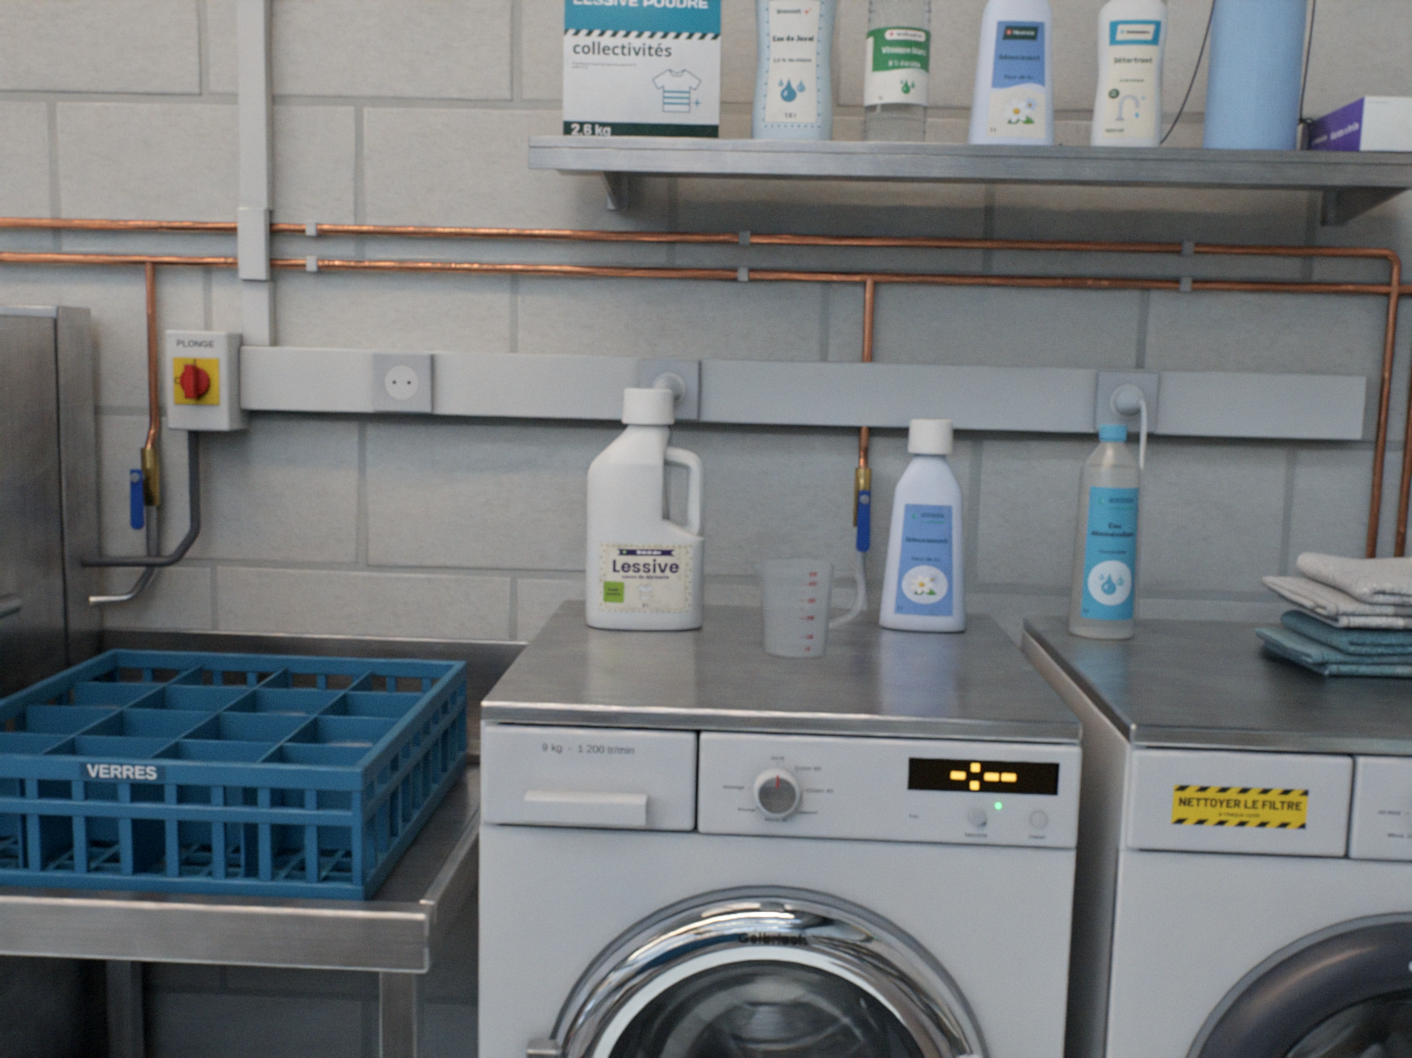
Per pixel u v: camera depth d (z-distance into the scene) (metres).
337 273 2.007
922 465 1.755
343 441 2.038
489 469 2.033
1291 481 1.987
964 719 1.356
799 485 2.017
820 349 1.992
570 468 2.028
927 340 1.982
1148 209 1.946
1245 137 1.704
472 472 2.035
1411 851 1.350
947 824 1.366
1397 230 1.935
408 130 1.976
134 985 2.068
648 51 1.709
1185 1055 1.390
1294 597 1.624
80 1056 2.038
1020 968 1.386
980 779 1.358
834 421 1.957
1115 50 1.709
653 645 1.651
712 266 1.984
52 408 1.907
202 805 1.423
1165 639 1.764
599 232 1.964
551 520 2.039
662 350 2.000
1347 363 1.960
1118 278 1.945
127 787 1.422
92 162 2.002
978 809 1.361
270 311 1.994
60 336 1.917
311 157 1.987
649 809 1.378
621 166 1.675
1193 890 1.368
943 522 1.756
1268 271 1.950
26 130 2.000
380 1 1.955
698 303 1.990
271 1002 2.155
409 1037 1.413
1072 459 1.995
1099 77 1.734
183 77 1.980
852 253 1.972
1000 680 1.518
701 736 1.368
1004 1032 1.395
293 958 1.376
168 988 2.161
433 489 2.041
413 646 2.036
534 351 2.008
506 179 1.979
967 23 1.924
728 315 1.990
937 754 1.358
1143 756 1.349
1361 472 1.979
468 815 1.721
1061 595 2.022
